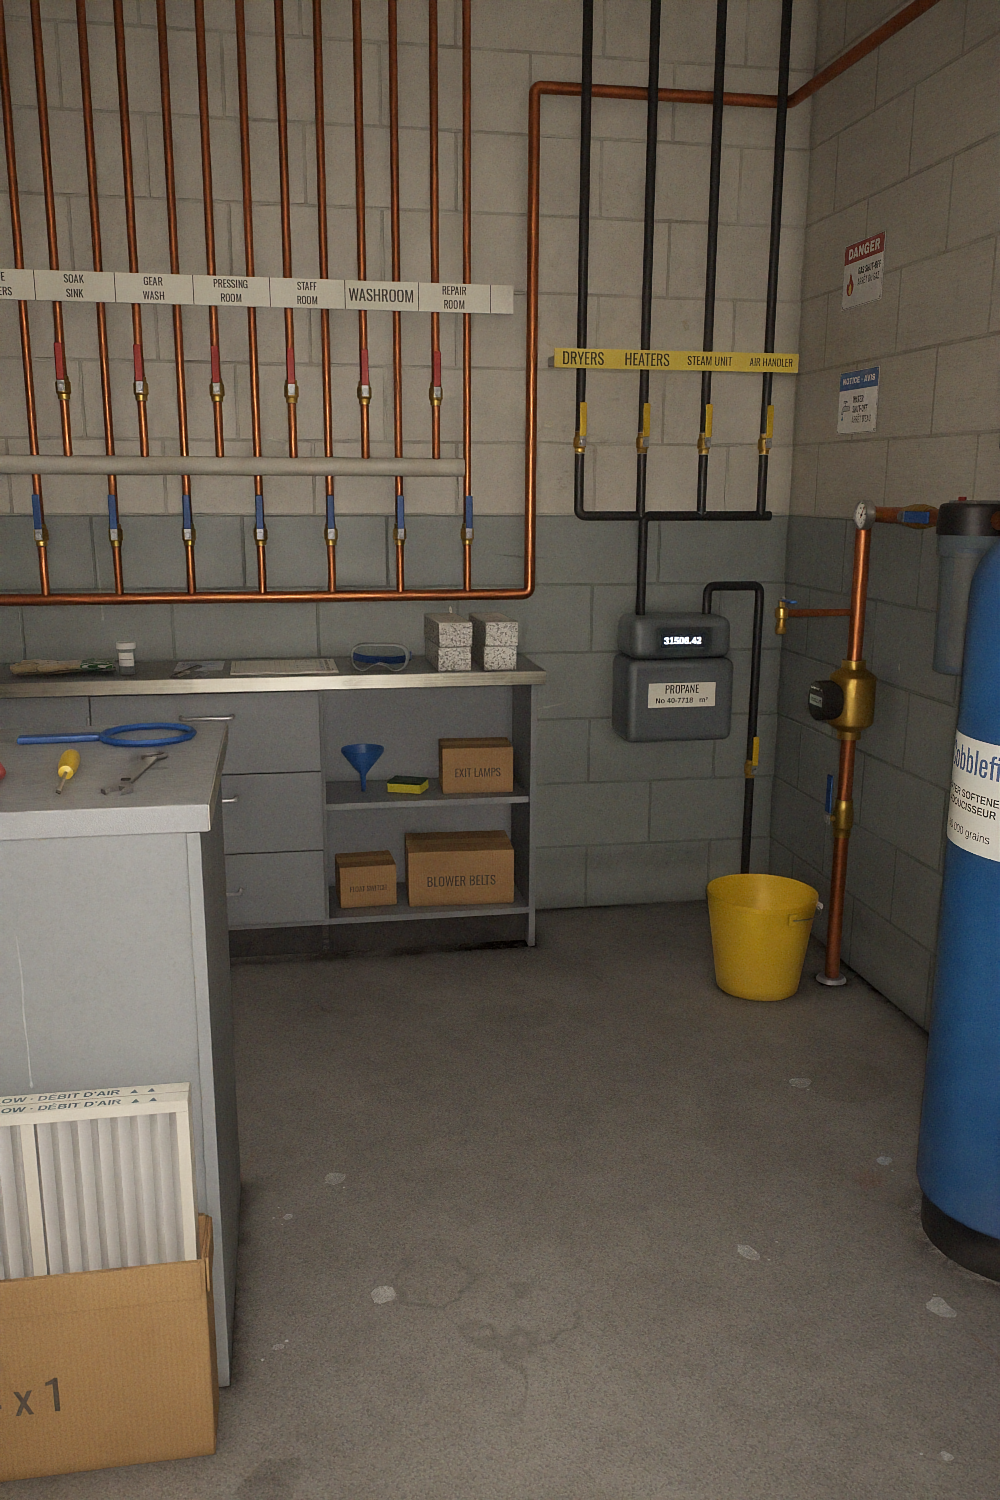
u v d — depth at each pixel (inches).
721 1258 80.53
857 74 120.85
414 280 127.91
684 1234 83.10
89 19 117.32
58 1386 61.61
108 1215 62.30
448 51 123.53
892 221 115.07
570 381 133.11
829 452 129.95
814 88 122.00
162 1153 62.03
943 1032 78.83
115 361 124.57
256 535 128.06
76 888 61.21
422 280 128.05
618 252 130.93
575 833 145.18
